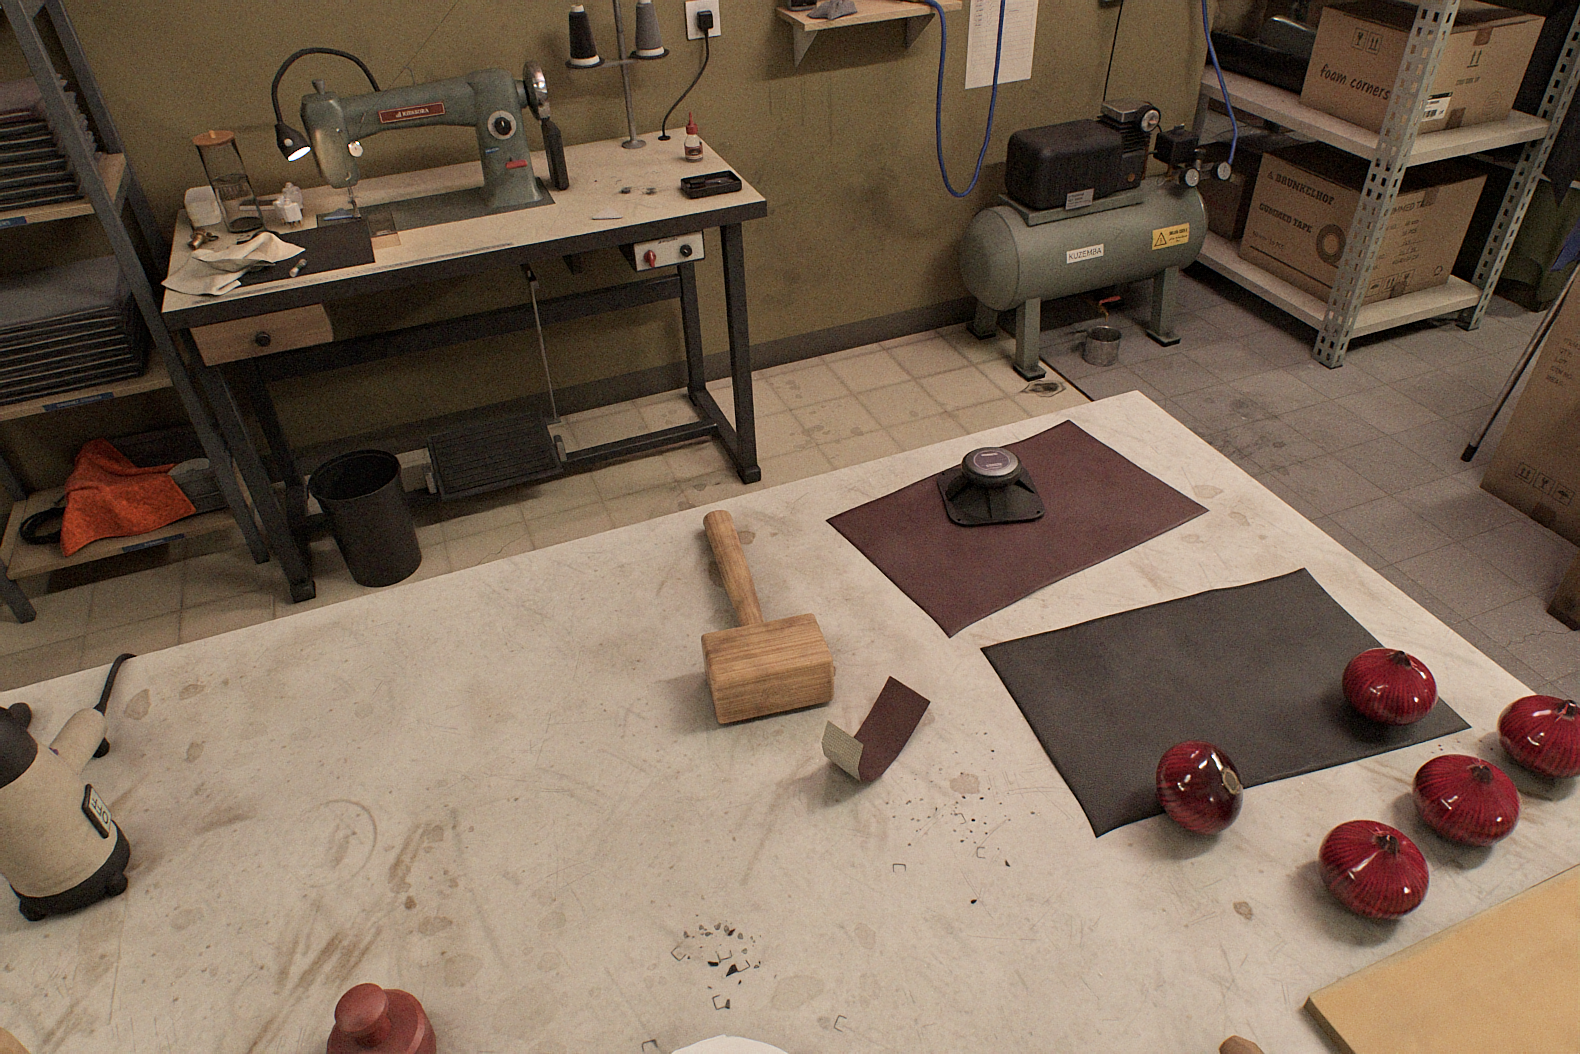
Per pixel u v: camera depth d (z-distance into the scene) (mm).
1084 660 1050
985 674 1041
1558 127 2859
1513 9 3052
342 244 2145
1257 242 3331
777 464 2802
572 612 1134
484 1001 796
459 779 962
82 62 2112
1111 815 905
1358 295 3092
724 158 2776
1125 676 1031
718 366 3135
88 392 2193
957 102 2938
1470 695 997
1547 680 2110
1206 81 3266
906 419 2952
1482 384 2987
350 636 1117
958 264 3252
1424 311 3100
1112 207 2959
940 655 1063
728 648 1001
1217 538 1192
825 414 2988
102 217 2011
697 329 2911
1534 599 2294
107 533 2411
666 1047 764
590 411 3047
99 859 860
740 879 870
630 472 2798
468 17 2364
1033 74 2977
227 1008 799
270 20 2227
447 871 886
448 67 2406
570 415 3033
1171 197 3024
